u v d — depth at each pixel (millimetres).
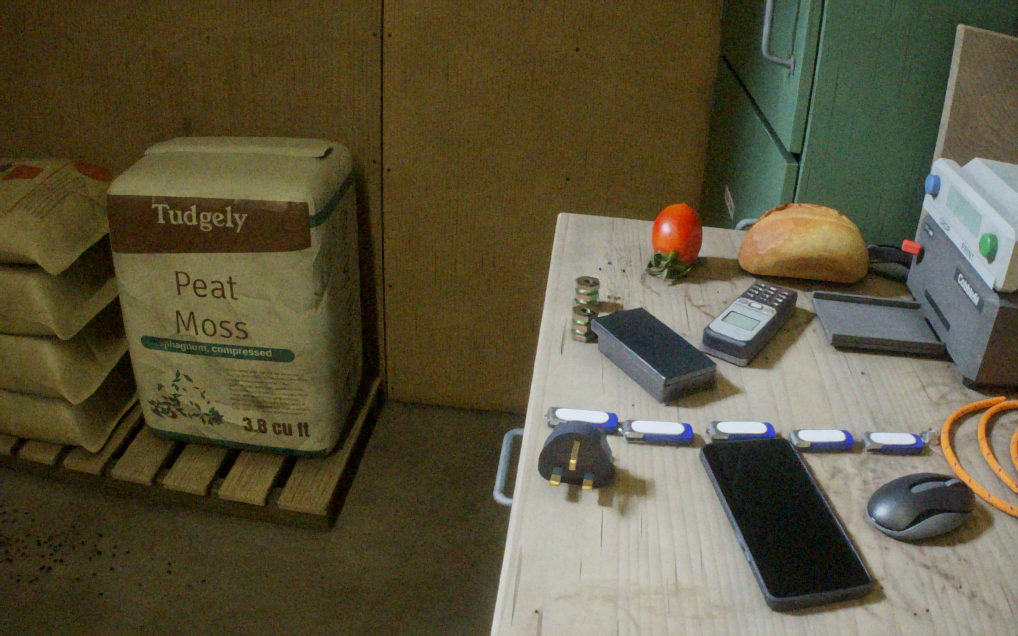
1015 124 893
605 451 574
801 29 957
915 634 464
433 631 1506
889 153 993
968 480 590
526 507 567
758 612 486
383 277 2000
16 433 1734
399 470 1919
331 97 1794
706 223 1672
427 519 1780
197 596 1522
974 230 706
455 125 1800
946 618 474
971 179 754
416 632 1501
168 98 1824
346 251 1719
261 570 1605
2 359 1612
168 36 1751
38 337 1600
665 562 525
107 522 1670
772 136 1124
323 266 1576
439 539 1728
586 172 1821
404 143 1830
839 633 469
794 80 990
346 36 1725
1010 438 651
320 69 1765
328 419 1732
